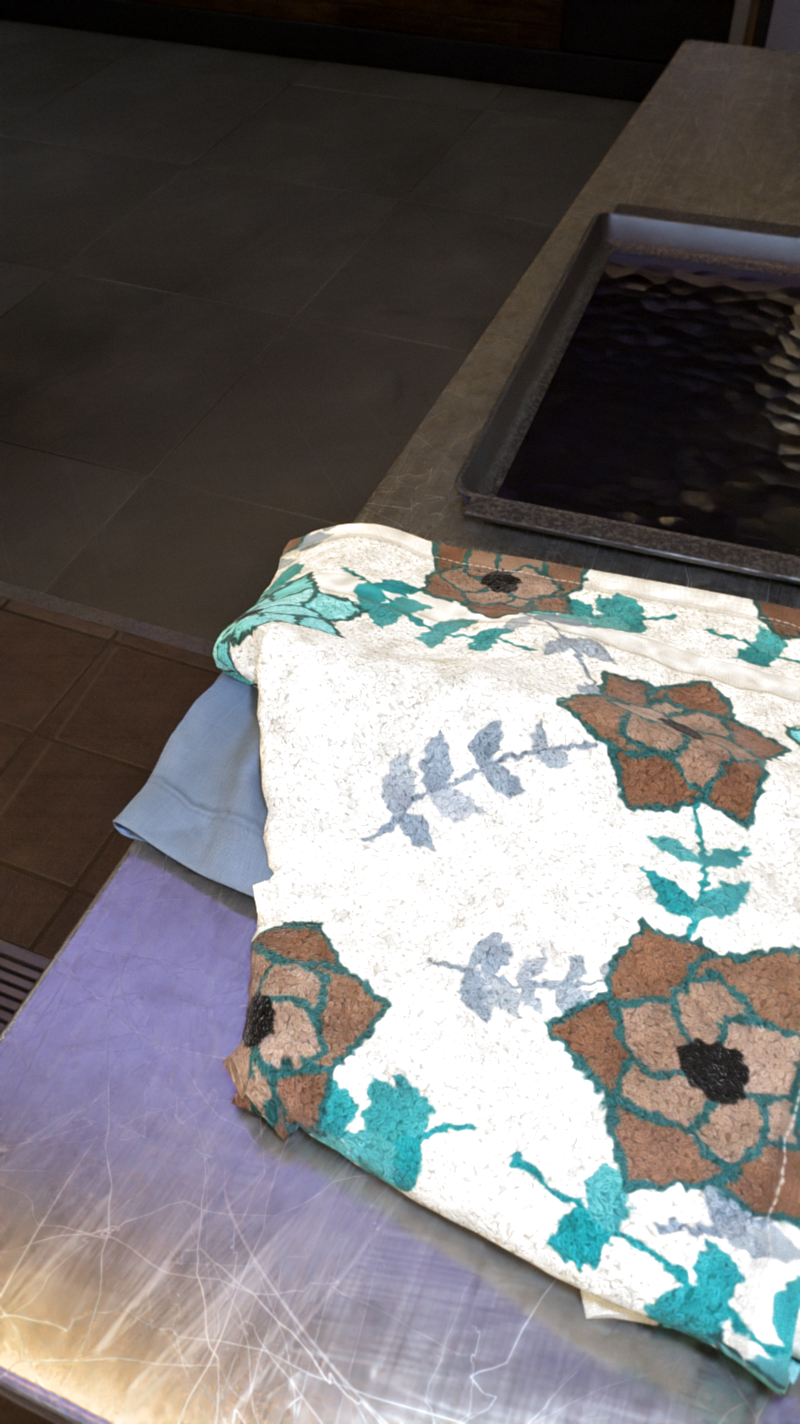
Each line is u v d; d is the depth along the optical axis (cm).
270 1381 27.8
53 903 145.4
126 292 251.3
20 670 173.3
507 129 307.0
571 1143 28.5
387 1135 29.4
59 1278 29.4
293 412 218.5
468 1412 27.2
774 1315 25.2
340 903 35.7
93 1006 34.6
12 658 175.1
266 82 333.6
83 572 188.2
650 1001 31.5
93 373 229.2
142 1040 33.8
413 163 293.6
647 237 65.2
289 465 207.0
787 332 59.2
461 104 319.3
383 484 51.8
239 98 325.7
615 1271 26.3
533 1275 29.3
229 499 200.7
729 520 49.0
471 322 239.5
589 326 60.0
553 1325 28.5
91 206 280.4
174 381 226.6
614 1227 26.9
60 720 166.3
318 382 225.4
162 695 169.3
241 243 265.6
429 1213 30.3
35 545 193.2
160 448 211.4
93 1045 33.7
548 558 48.1
